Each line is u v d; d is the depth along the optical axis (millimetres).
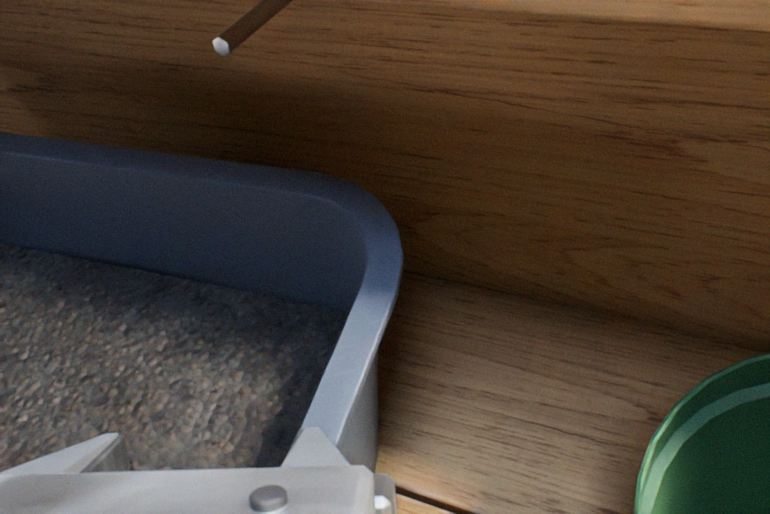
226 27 332
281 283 330
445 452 364
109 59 385
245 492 117
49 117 456
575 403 368
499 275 405
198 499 116
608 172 313
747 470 286
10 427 308
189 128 407
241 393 302
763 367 243
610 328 391
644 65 265
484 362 392
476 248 393
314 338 315
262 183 289
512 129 314
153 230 336
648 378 370
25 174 341
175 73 373
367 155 366
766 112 261
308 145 378
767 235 307
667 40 253
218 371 311
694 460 263
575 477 345
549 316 403
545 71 283
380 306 242
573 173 321
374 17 294
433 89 313
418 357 401
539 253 376
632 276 362
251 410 297
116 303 345
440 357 399
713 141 279
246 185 291
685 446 249
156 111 406
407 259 428
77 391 314
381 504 132
